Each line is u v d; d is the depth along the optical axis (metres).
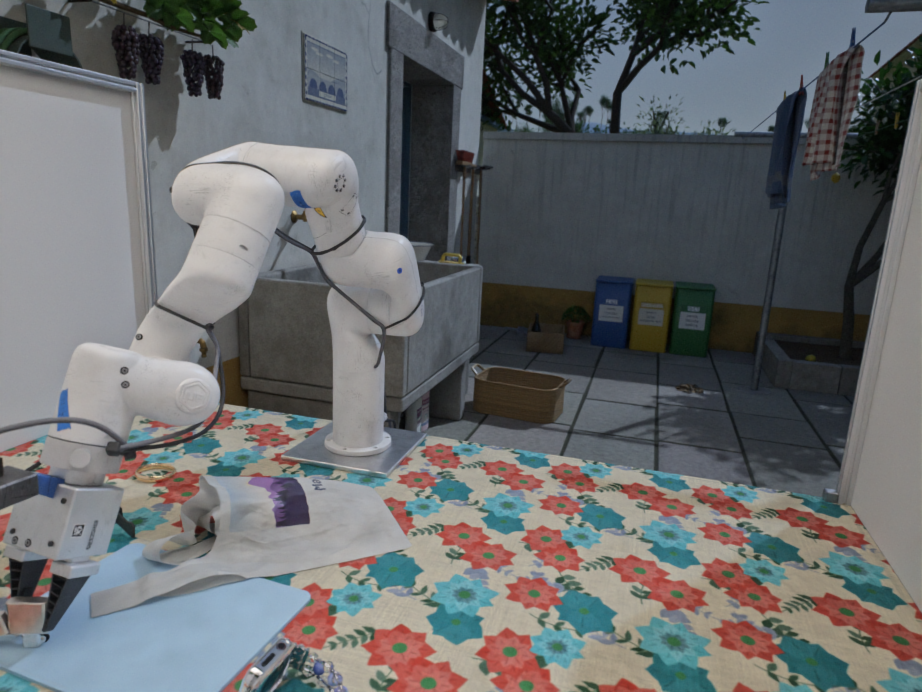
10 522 0.653
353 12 3.265
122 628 0.688
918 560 0.810
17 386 1.136
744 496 1.083
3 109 1.060
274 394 2.645
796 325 5.370
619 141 5.490
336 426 1.166
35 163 1.124
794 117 2.489
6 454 1.113
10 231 1.094
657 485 1.109
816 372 4.377
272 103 2.687
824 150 1.870
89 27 1.820
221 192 0.776
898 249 0.971
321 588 0.779
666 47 11.344
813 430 3.636
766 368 4.835
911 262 0.932
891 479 0.918
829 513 1.037
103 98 1.245
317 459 1.127
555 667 0.666
